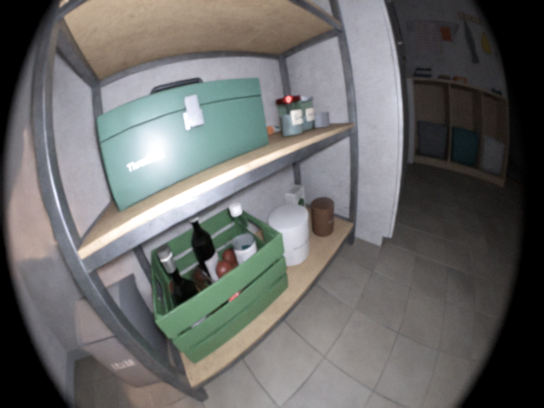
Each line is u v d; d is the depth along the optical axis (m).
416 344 0.248
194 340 0.303
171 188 0.255
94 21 0.097
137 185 0.227
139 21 0.200
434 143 1.148
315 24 0.446
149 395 0.244
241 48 0.579
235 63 0.619
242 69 0.646
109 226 0.165
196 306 0.300
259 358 0.412
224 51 0.559
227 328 0.365
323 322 0.475
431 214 0.683
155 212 0.193
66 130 0.229
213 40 0.449
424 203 0.796
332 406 0.229
